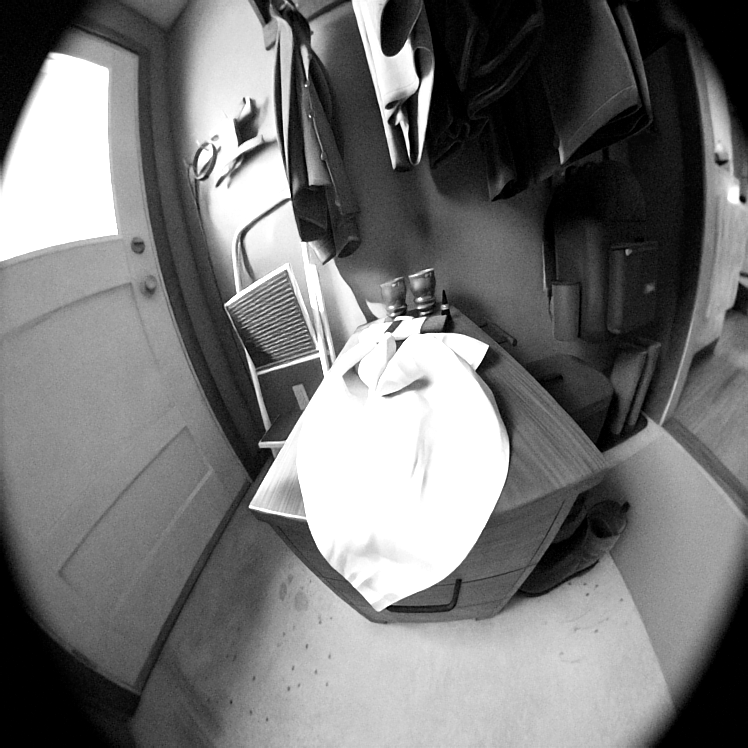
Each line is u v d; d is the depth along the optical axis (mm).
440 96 236
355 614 369
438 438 160
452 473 131
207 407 696
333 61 366
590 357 569
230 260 652
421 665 248
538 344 601
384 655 280
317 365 769
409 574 107
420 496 120
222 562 506
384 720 169
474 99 184
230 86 385
